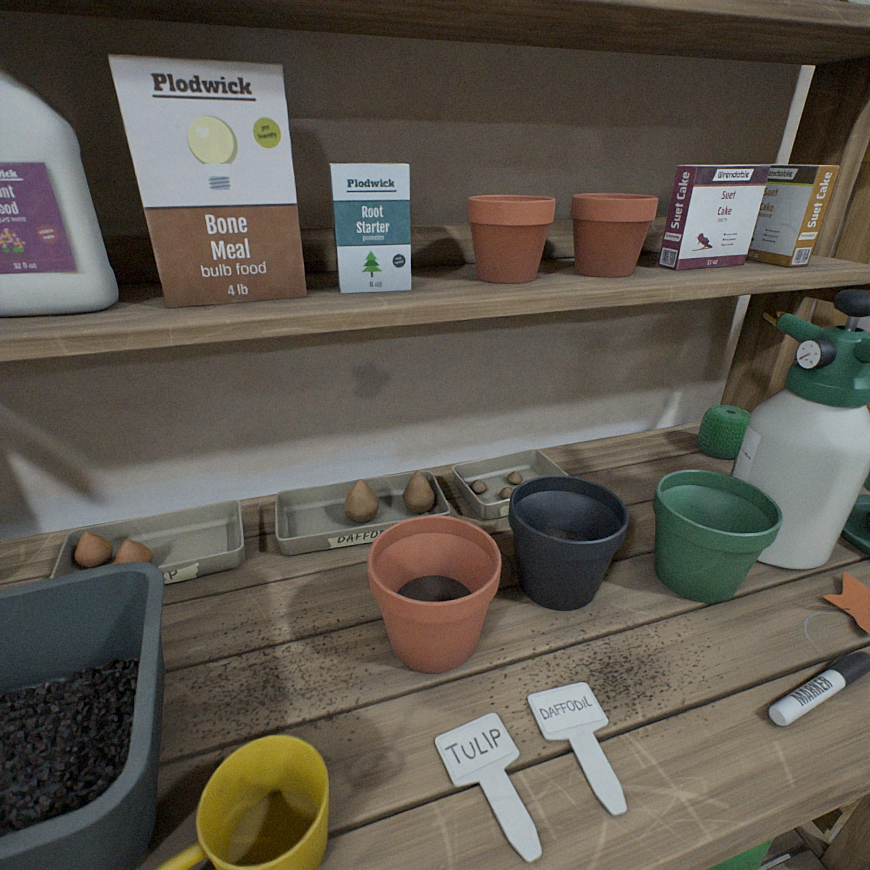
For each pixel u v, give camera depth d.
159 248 0.469
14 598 0.453
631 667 0.511
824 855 0.912
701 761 0.433
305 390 0.759
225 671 0.505
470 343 0.809
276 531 0.643
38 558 0.647
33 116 0.404
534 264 0.591
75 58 0.528
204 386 0.712
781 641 0.540
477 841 0.382
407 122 0.647
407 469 0.876
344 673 0.505
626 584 0.611
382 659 0.519
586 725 0.456
